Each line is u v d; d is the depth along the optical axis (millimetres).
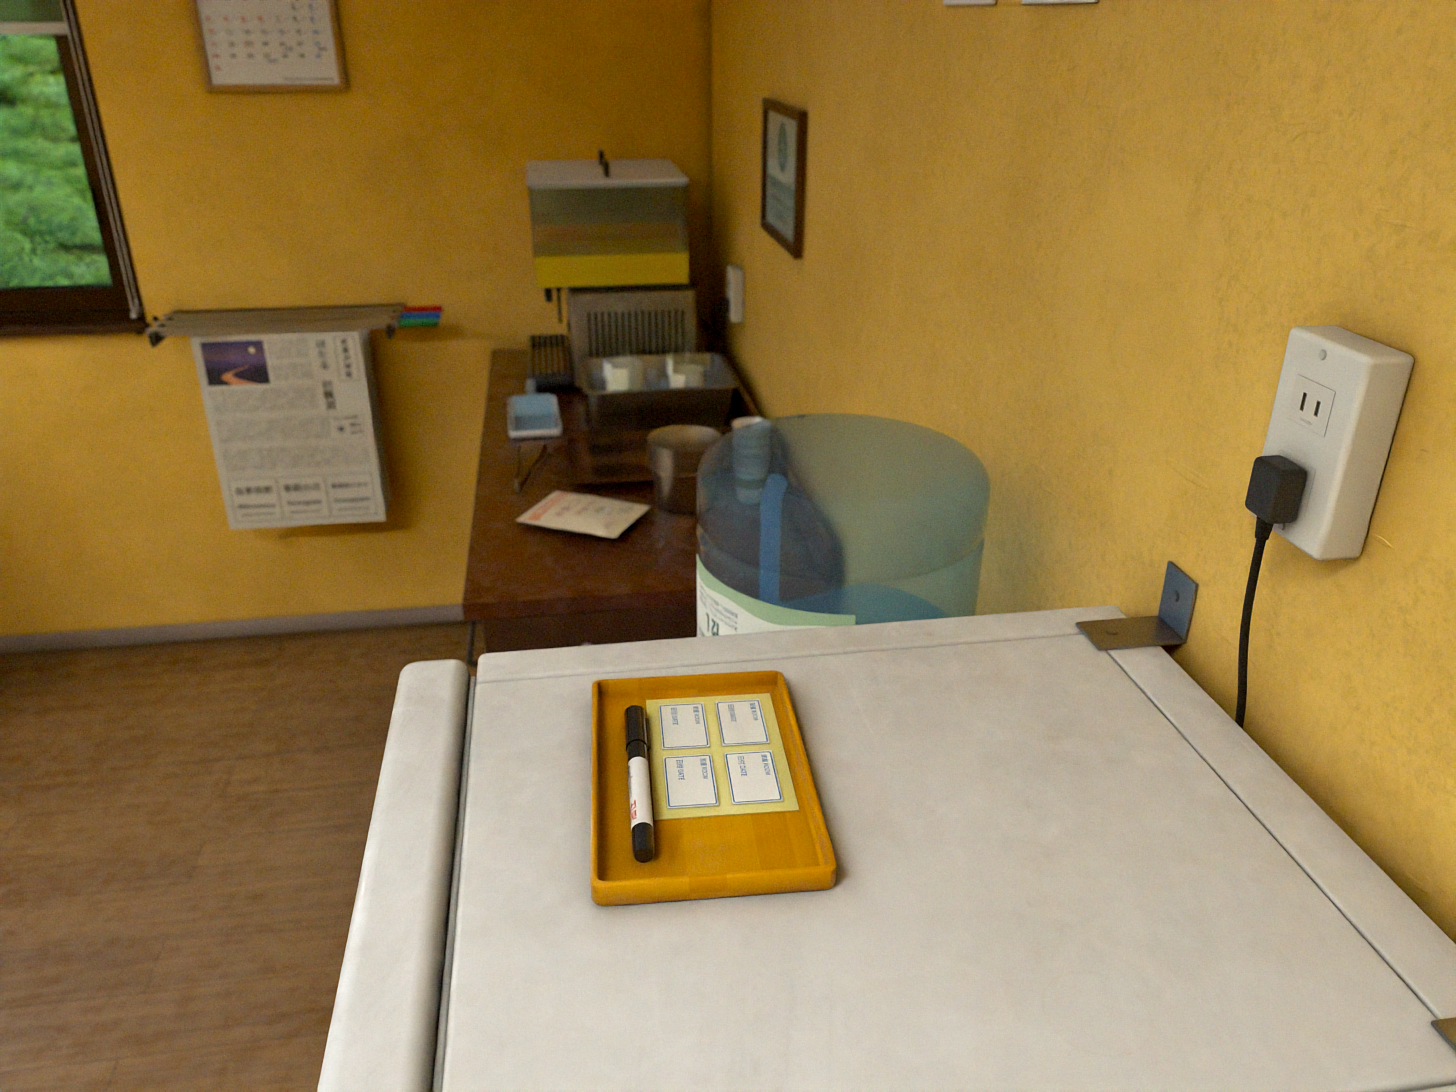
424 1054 506
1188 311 800
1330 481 621
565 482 2221
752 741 708
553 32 2798
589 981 539
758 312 2458
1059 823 646
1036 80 1019
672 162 2853
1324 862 617
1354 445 607
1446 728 588
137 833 2549
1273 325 707
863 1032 513
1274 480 638
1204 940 565
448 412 3170
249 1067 1986
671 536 1994
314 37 2713
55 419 3007
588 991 534
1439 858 599
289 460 2942
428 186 2905
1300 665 703
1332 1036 512
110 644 3298
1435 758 597
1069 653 818
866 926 573
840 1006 526
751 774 677
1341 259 643
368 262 2962
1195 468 805
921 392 1397
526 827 641
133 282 2910
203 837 2538
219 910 2332
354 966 548
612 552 1934
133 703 3027
